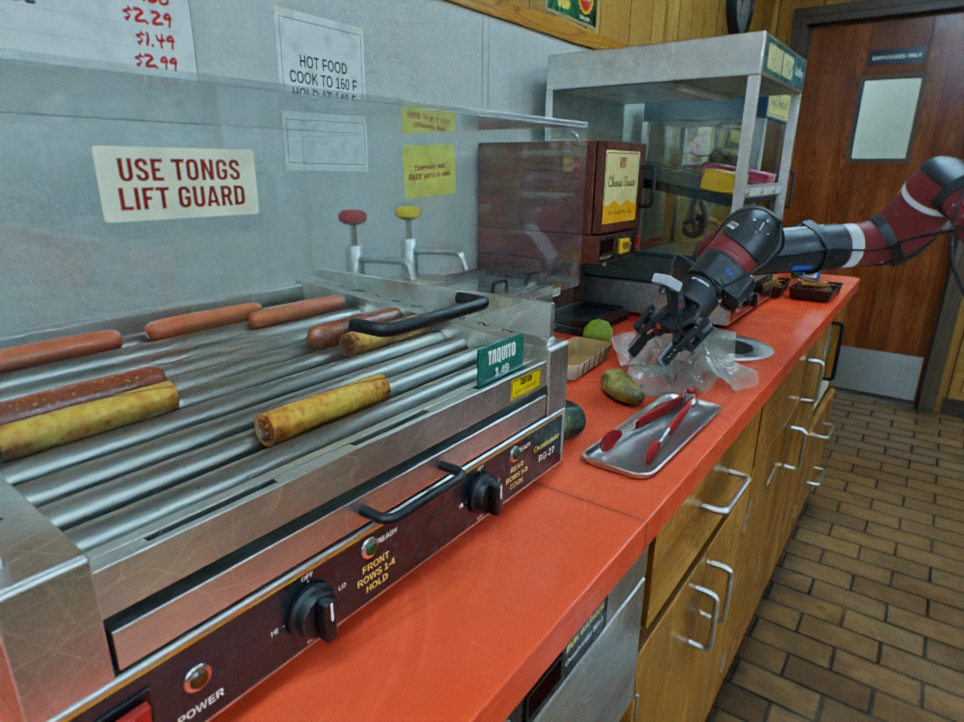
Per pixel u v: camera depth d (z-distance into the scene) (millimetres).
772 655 1693
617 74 1493
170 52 892
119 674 359
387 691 465
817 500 2484
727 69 1349
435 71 1346
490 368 633
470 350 733
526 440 698
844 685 1596
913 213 1171
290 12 1040
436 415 560
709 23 2624
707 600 1111
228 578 407
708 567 1062
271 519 430
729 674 1628
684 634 1008
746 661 1671
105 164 289
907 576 2024
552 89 1602
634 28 2078
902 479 2656
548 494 747
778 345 1380
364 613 546
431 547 586
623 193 1412
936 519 2354
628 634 747
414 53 1286
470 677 478
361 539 503
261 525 423
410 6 1253
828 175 3464
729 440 959
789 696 1561
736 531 1216
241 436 498
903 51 3138
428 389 616
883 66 3201
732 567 1258
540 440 725
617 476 791
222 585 404
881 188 3333
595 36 1846
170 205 317
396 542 541
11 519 353
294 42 1057
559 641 547
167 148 310
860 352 3583
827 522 2330
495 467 654
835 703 1542
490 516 699
